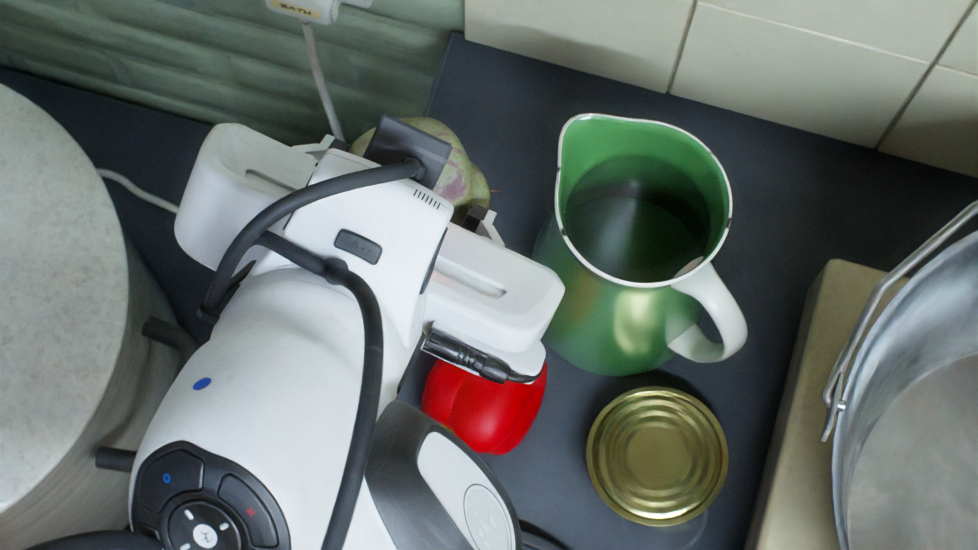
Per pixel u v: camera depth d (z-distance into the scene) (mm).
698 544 1081
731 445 1100
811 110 1125
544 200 1148
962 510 991
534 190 1150
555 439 1100
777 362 1116
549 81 1173
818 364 1033
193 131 1546
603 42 1116
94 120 1548
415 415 697
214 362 665
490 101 1169
